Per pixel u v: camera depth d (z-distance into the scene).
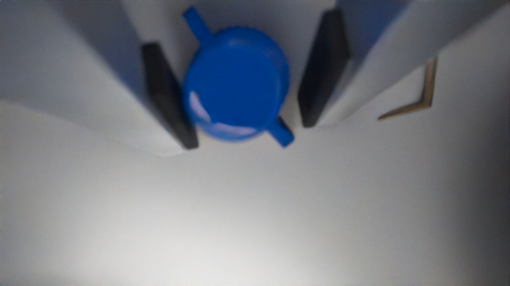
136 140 0.065
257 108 0.055
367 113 0.087
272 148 0.088
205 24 0.073
